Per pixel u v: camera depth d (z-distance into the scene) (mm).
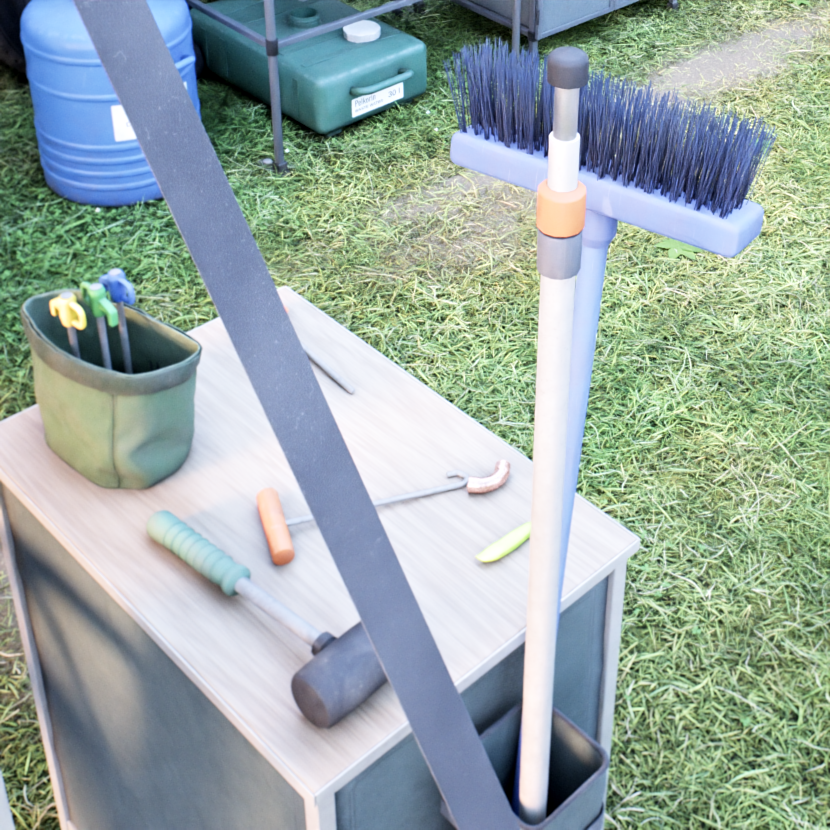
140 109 497
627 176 1100
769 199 3430
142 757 1484
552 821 1249
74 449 1453
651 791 1979
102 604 1409
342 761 1178
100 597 1406
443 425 1557
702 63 4102
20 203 3159
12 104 3617
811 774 2028
